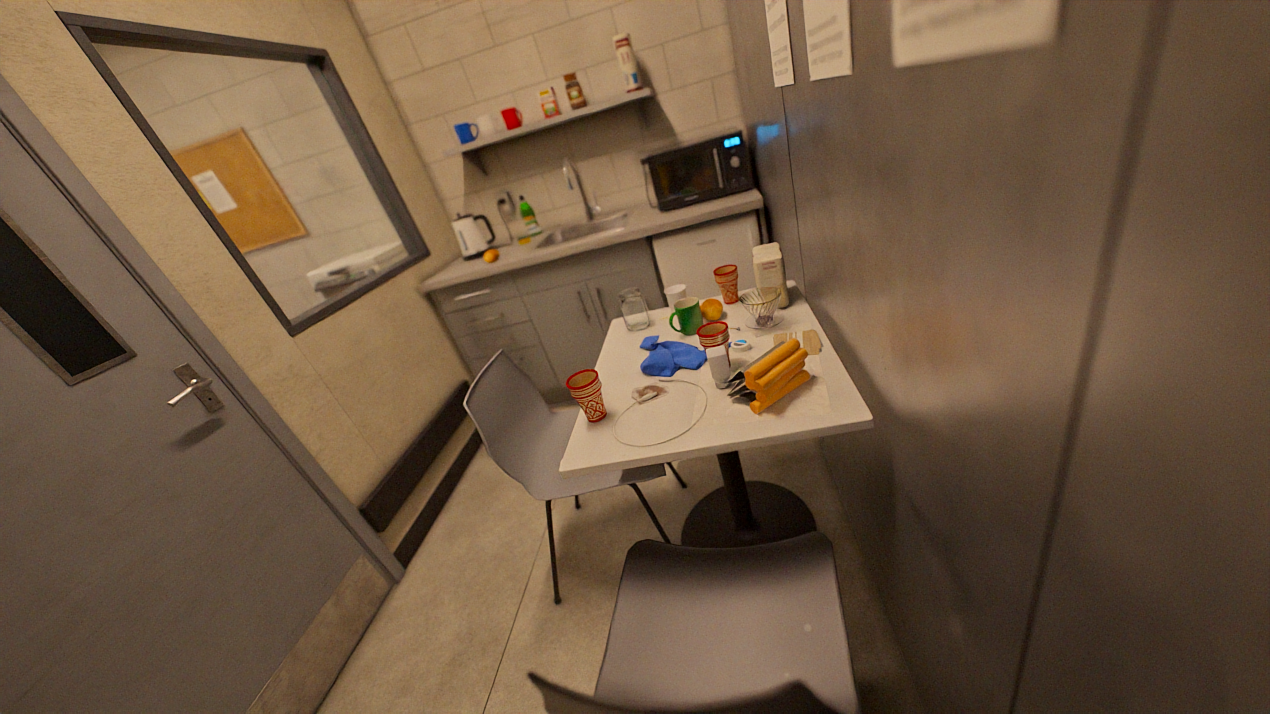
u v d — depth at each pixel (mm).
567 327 2422
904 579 1010
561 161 2544
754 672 824
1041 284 378
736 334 1331
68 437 1047
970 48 402
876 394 936
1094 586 388
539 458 1512
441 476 2222
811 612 873
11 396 978
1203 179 239
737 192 2255
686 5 2176
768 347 1219
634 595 993
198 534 1247
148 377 1209
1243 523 254
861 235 825
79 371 1082
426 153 2557
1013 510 493
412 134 2512
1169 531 303
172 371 1262
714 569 1018
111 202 1204
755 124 1969
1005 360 452
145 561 1133
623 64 2163
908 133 561
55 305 1065
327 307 1776
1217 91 224
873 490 1136
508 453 1390
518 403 1552
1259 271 222
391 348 2068
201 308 1359
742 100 2277
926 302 607
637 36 2245
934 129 498
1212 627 285
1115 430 331
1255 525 247
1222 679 286
